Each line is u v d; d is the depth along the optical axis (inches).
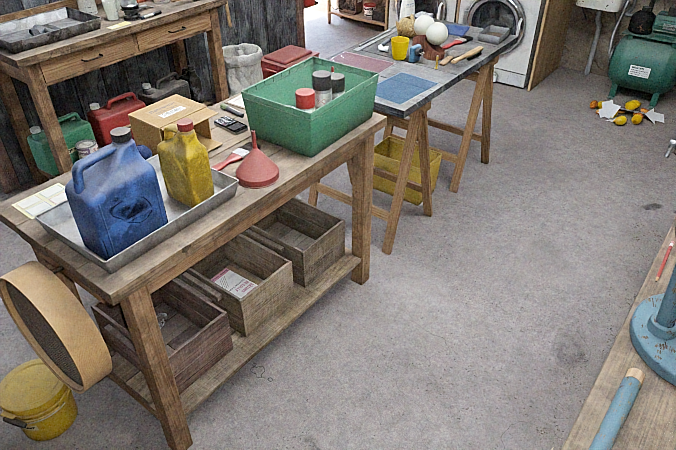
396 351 86.82
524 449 73.45
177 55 142.32
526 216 114.84
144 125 70.41
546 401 79.31
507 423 76.55
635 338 42.46
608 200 119.18
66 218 61.71
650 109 154.26
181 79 138.54
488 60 104.76
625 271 101.12
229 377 76.01
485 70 110.70
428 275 100.73
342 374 83.38
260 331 81.98
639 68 150.14
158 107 73.19
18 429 76.48
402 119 95.89
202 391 73.66
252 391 81.10
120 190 53.26
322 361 85.38
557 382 81.90
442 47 106.44
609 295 96.23
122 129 53.88
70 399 75.90
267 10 165.46
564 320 91.68
